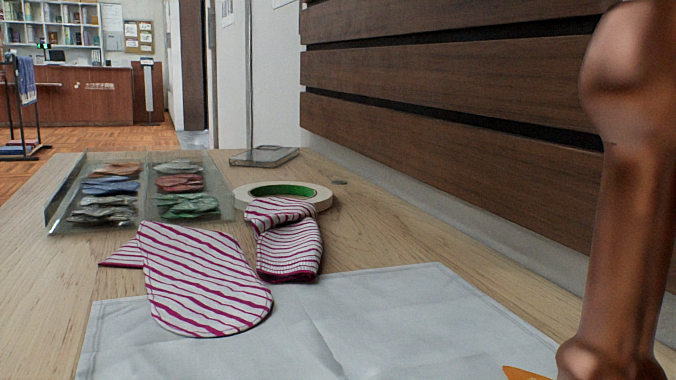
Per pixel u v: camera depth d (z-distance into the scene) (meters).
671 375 0.276
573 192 0.347
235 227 0.501
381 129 0.635
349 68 0.727
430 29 0.512
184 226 0.461
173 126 8.067
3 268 0.387
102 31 9.644
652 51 0.147
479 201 0.449
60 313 0.322
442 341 0.301
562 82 0.351
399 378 0.264
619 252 0.172
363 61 0.678
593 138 0.343
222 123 2.483
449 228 0.520
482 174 0.443
